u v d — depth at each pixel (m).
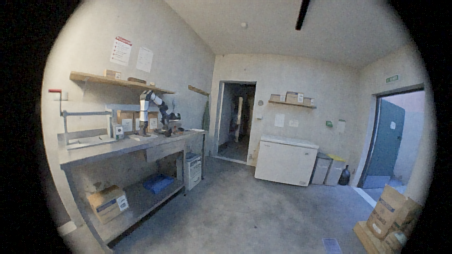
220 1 1.084
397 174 1.837
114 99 0.862
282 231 1.031
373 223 0.649
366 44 1.053
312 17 1.072
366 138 1.681
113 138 0.737
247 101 7.788
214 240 0.891
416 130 1.305
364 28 0.808
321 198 1.591
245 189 1.833
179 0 1.007
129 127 0.966
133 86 0.949
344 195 1.597
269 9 1.144
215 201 1.468
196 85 2.262
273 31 1.607
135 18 0.757
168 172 1.826
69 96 0.433
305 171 1.906
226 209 1.344
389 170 1.502
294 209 1.383
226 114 3.606
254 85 5.249
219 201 1.479
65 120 0.355
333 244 0.750
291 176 1.988
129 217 0.697
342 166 1.838
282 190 1.859
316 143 2.369
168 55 1.411
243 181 2.081
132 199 0.907
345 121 2.107
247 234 0.997
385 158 1.512
